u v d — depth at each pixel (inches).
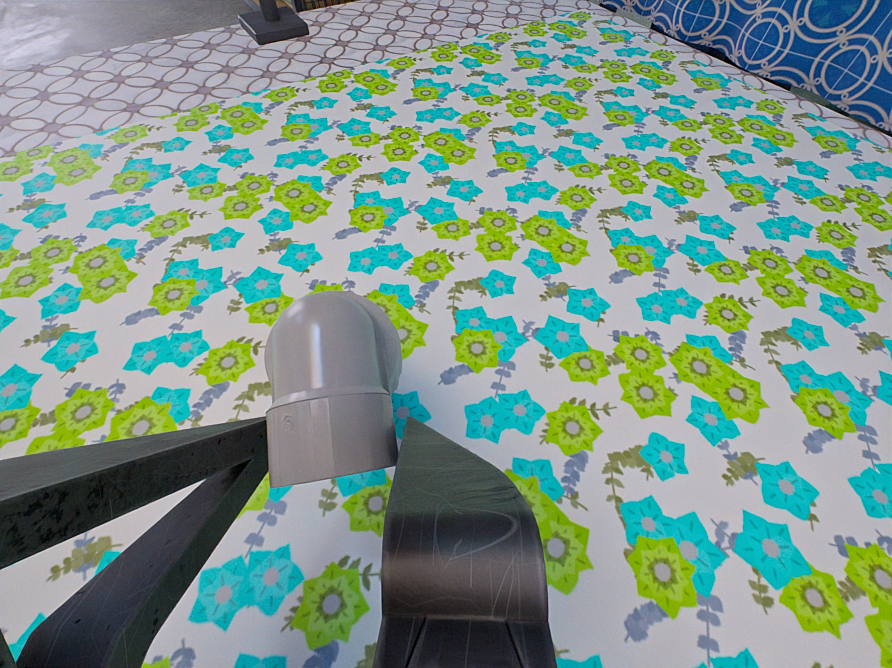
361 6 20.38
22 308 9.27
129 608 3.02
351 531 6.86
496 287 10.03
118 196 11.56
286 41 17.83
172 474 3.26
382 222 11.25
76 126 13.62
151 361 8.59
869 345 9.35
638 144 13.84
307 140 13.42
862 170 13.34
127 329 9.03
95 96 14.75
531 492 7.30
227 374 8.47
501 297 9.85
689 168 13.13
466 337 9.16
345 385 4.08
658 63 17.47
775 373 8.86
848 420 8.27
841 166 13.44
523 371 8.71
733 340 9.32
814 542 6.97
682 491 7.39
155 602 3.16
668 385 8.61
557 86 16.03
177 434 3.66
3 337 8.82
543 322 9.46
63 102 14.46
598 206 11.91
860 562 6.81
